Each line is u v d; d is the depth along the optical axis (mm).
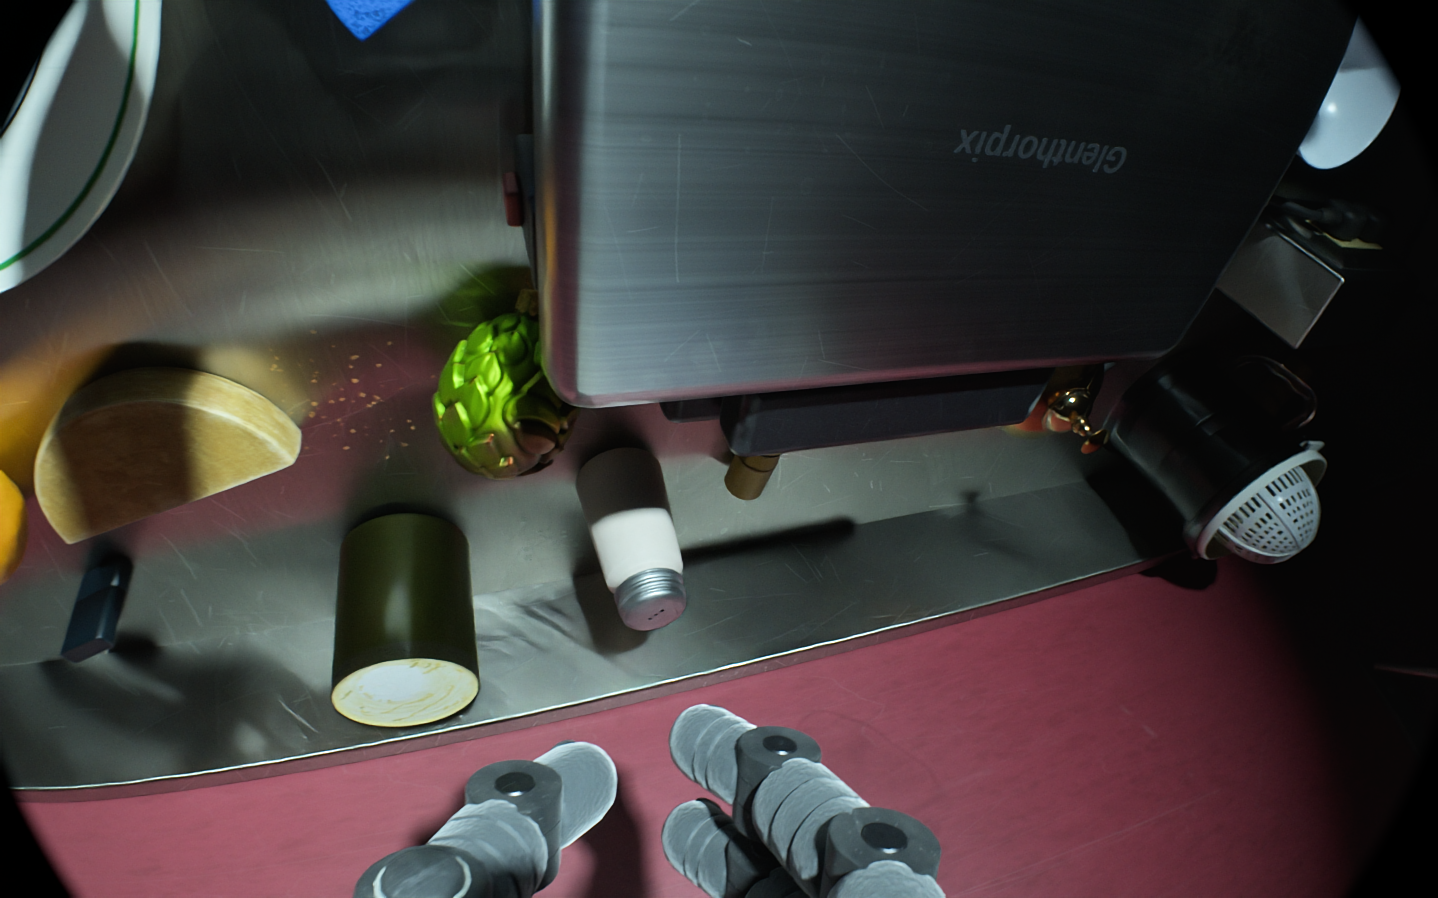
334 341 318
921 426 314
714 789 173
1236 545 498
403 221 289
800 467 498
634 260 197
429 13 236
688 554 534
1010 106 196
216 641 436
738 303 219
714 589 515
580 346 214
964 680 509
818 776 156
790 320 230
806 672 500
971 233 227
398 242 295
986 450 557
